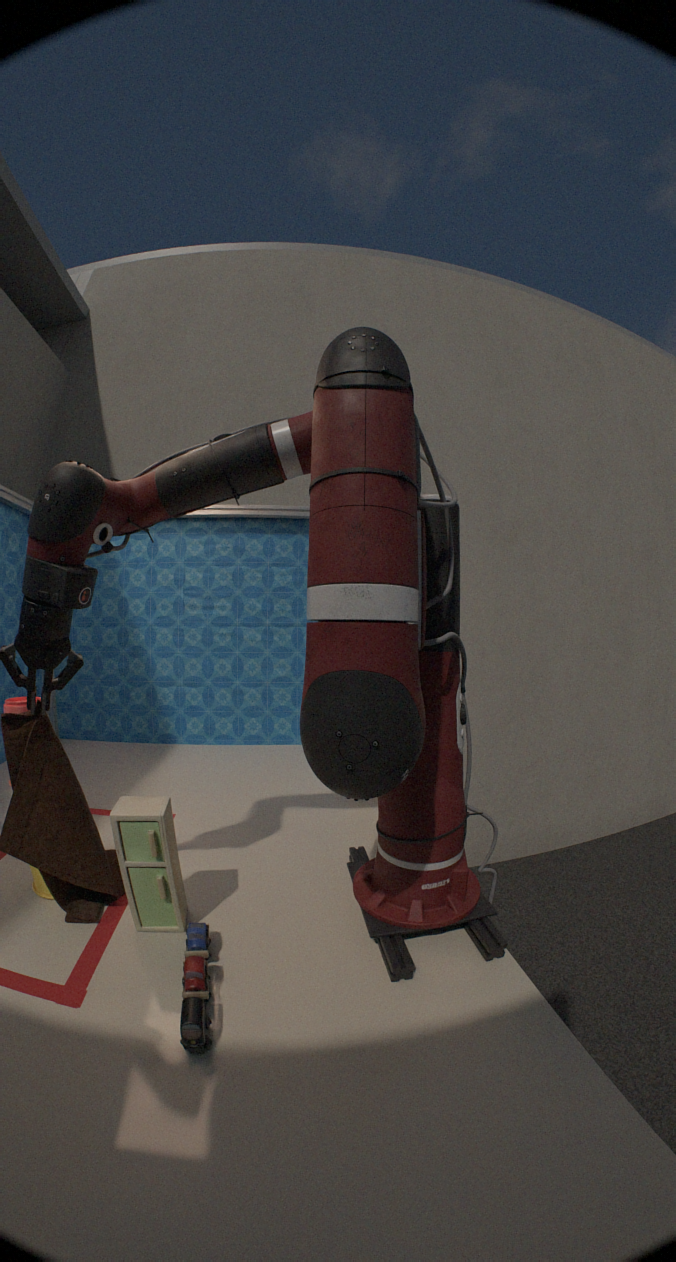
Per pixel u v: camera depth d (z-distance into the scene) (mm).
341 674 330
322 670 339
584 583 1909
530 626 1876
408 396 344
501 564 1840
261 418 1663
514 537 1843
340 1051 293
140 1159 118
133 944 430
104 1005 306
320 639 340
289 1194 111
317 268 1637
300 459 510
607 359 1890
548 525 1865
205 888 599
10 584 1094
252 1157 149
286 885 630
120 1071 218
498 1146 148
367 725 329
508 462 1822
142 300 1528
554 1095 192
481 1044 286
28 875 522
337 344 342
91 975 348
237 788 1071
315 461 347
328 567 332
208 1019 312
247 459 498
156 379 1583
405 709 341
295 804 983
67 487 382
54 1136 104
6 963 310
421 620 431
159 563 1418
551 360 1834
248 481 521
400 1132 184
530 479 1842
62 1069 192
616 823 2038
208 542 1444
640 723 2015
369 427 324
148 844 463
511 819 1923
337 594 328
